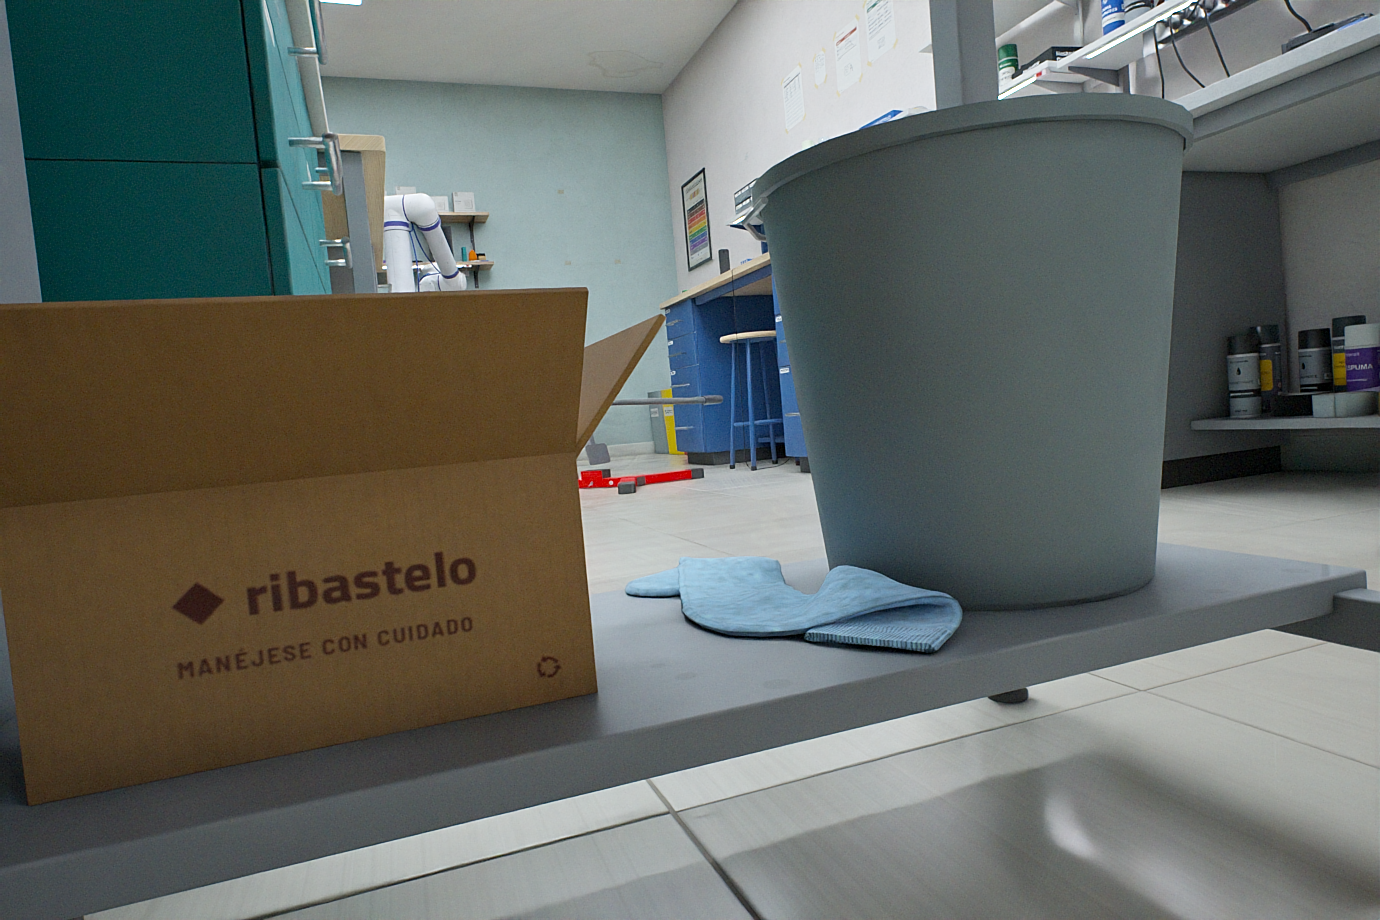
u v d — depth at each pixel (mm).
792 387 3373
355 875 561
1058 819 556
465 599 372
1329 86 1409
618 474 4353
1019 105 426
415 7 4799
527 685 383
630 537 2032
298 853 300
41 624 318
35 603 317
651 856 553
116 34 682
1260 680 770
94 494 322
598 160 6246
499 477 377
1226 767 608
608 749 339
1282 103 1482
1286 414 1937
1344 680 752
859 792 618
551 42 5385
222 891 555
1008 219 440
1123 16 2354
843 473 520
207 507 337
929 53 3456
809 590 570
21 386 287
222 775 333
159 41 693
